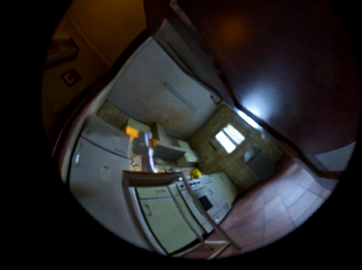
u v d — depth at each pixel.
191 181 0.971
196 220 0.357
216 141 2.737
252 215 0.283
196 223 0.313
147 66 1.602
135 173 0.307
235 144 2.364
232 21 0.123
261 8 0.064
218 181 1.391
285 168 0.750
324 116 0.059
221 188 1.202
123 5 0.683
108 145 0.480
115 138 0.613
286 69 0.108
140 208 0.242
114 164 0.400
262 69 0.164
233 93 0.435
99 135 0.448
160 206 0.368
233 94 0.446
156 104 2.079
